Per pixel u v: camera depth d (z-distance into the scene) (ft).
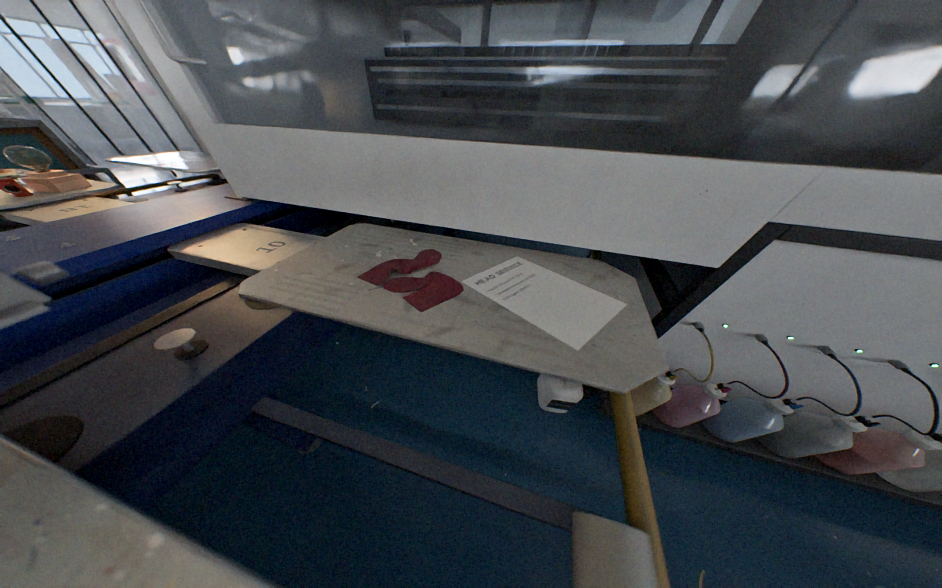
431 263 2.138
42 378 1.450
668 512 2.798
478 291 1.888
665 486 2.992
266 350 1.854
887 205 1.430
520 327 1.597
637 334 1.581
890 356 2.085
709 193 1.629
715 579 2.406
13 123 5.063
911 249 1.535
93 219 2.570
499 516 2.723
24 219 2.918
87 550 0.763
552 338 1.530
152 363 1.574
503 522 2.685
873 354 2.115
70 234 2.289
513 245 8.062
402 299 1.784
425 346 4.593
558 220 2.046
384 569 2.387
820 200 1.497
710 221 1.740
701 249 1.886
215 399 1.606
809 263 1.778
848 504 2.910
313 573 2.352
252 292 1.792
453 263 2.212
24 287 1.110
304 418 1.826
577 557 1.104
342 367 4.174
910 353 2.020
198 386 1.488
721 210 1.676
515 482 2.975
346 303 1.729
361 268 2.096
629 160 1.629
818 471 2.553
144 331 1.759
